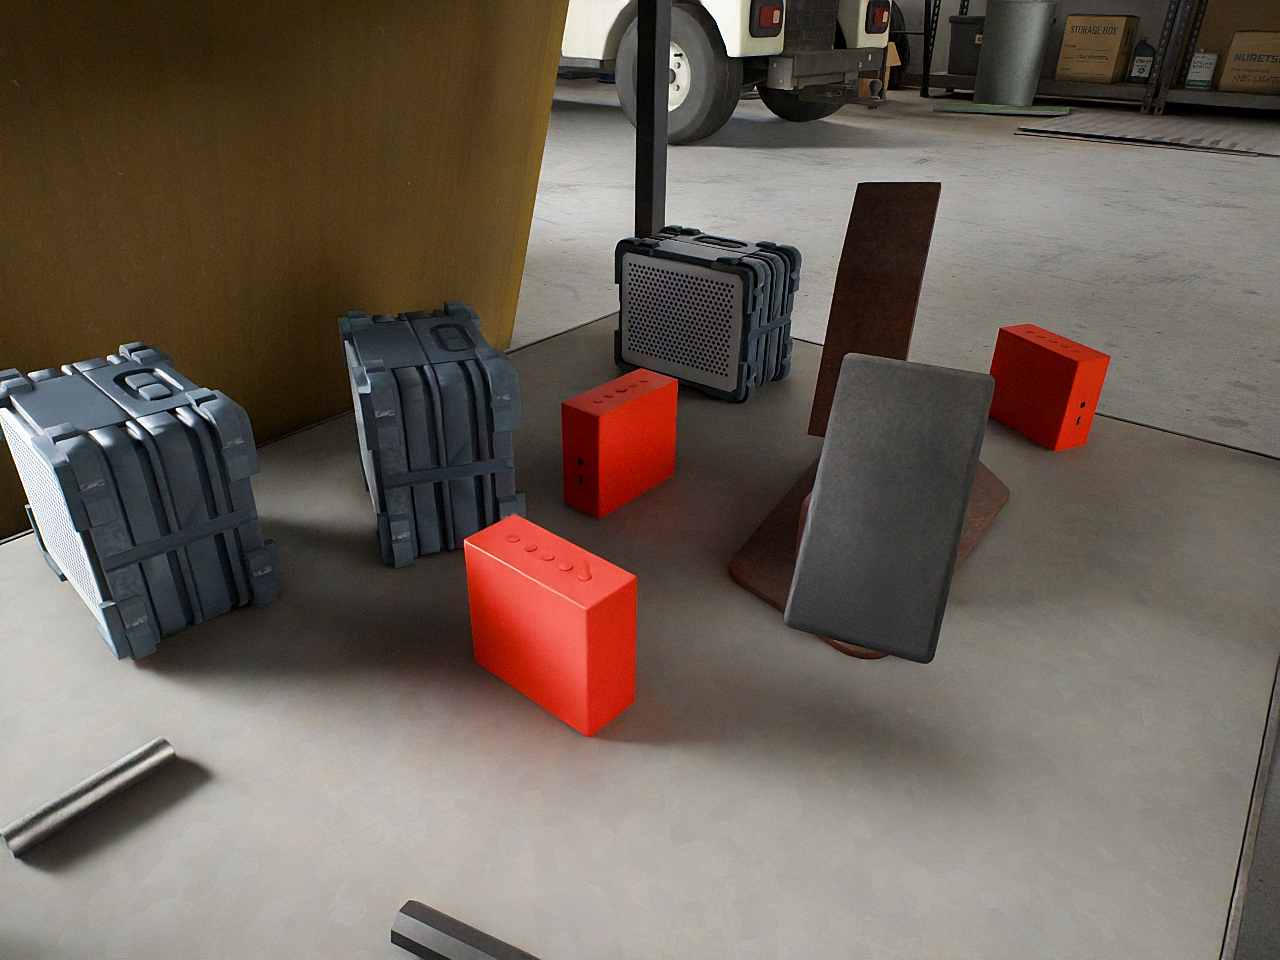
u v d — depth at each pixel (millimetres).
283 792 386
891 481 360
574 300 1536
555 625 401
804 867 357
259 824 371
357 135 881
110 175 717
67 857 355
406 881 348
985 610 512
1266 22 4508
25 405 450
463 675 454
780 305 764
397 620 493
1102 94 4599
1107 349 1366
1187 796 393
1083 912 342
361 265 977
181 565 454
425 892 344
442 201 1020
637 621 497
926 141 3435
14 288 706
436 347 536
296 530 574
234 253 845
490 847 363
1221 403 1186
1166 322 1491
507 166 1073
